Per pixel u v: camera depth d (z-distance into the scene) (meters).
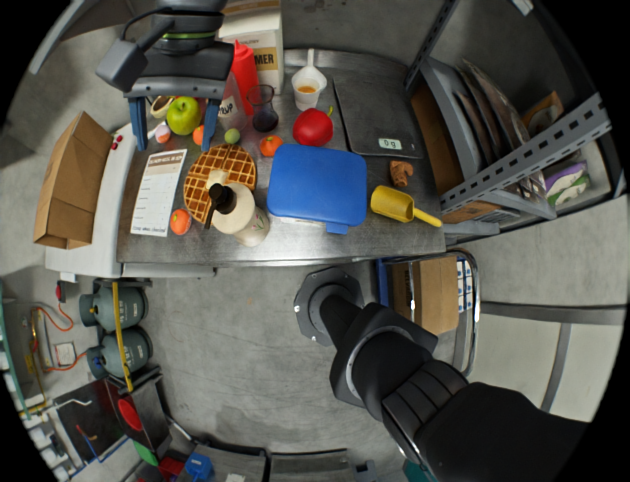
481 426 0.057
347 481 0.692
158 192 0.358
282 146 0.290
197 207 0.342
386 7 0.214
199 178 0.351
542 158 0.099
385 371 0.256
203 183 0.354
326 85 0.414
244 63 0.248
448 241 1.170
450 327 0.738
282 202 0.279
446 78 0.303
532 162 0.123
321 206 0.280
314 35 0.332
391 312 0.354
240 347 1.123
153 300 1.119
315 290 1.100
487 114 0.215
